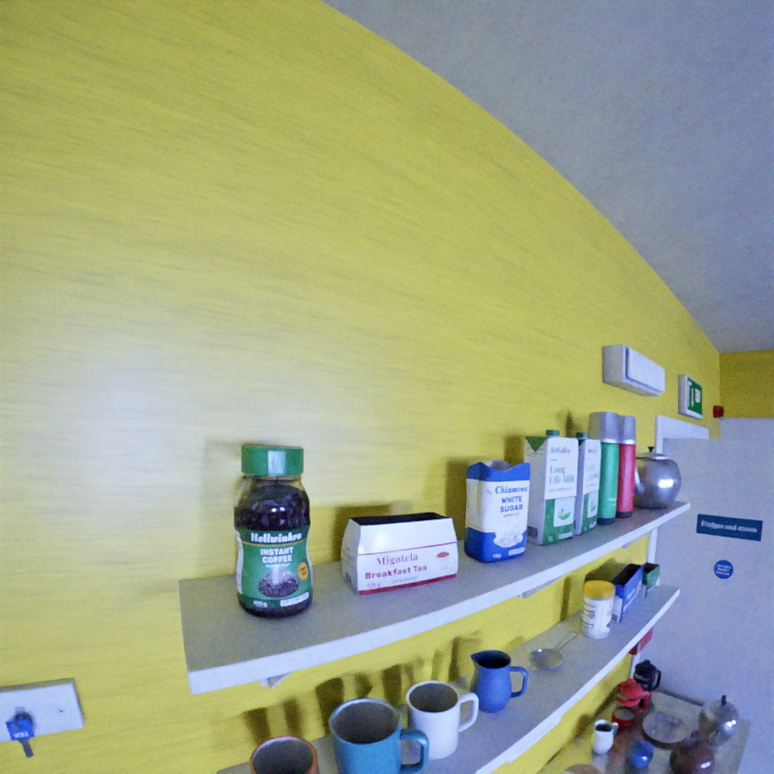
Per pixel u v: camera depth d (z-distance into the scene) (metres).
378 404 0.537
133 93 0.253
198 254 0.347
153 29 0.245
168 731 0.295
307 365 0.458
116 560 0.286
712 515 1.266
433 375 0.610
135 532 0.305
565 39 0.485
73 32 0.186
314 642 0.274
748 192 0.823
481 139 0.683
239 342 0.392
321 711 0.449
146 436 0.318
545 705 0.566
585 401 0.969
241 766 0.346
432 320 0.606
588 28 0.455
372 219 0.515
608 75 0.556
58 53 0.182
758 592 1.103
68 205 0.232
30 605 0.213
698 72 0.498
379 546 0.399
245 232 0.385
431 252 0.600
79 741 0.219
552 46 0.505
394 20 0.452
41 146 0.198
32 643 0.208
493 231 0.710
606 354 1.032
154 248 0.309
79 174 0.234
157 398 0.326
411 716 0.440
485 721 0.523
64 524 0.249
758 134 0.608
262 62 0.356
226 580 0.363
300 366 0.451
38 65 0.172
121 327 0.293
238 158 0.363
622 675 1.297
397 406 0.561
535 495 0.646
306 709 0.433
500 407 0.727
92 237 0.257
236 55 0.328
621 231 1.171
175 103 0.291
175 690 0.312
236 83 0.339
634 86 0.571
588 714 1.095
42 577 0.226
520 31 0.478
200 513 0.360
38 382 0.232
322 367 0.473
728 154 0.702
